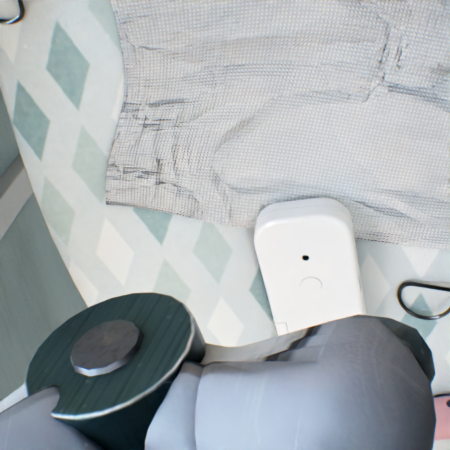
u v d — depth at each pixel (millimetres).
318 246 275
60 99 275
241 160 277
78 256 319
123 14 249
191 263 312
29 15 256
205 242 304
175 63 258
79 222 308
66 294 648
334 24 241
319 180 277
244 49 251
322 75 253
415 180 271
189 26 249
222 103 264
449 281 298
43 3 253
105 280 325
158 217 300
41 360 55
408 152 265
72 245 316
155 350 51
